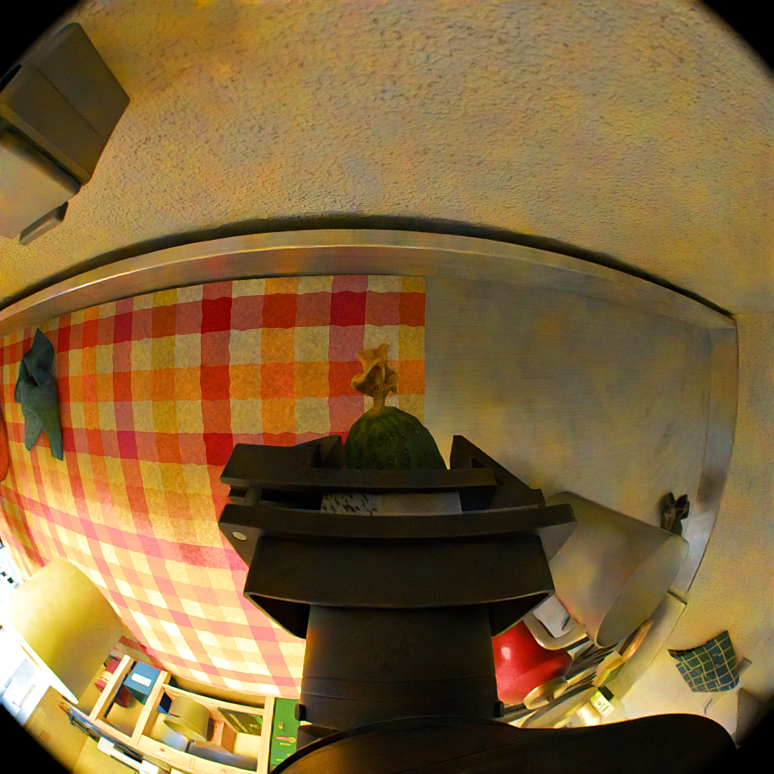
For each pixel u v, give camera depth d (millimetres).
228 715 944
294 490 90
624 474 377
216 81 67
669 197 126
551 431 348
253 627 304
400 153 149
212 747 730
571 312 344
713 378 410
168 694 898
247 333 289
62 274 191
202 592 290
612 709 343
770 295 179
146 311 265
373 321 307
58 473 249
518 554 71
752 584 184
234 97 82
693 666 195
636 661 419
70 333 247
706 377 414
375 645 55
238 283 278
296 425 302
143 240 201
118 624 259
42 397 211
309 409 303
